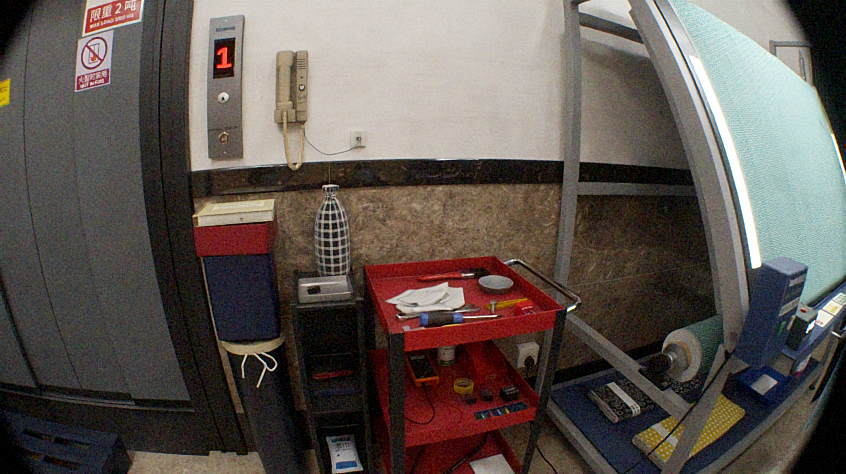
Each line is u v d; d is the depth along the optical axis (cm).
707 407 66.2
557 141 127.8
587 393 142.9
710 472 87.0
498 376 115.7
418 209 121.0
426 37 108.6
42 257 118.6
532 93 121.0
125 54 106.2
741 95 76.2
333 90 107.2
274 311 95.7
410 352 129.1
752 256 62.9
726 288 64.2
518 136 124.1
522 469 102.9
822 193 84.9
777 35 146.1
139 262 129.0
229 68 95.3
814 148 90.6
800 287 47.9
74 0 93.3
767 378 123.2
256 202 99.1
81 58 100.3
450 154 120.6
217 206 95.2
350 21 102.2
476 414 99.1
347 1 100.1
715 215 66.9
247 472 120.7
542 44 116.9
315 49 102.5
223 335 93.4
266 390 101.1
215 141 100.3
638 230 145.4
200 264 109.7
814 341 52.2
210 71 94.2
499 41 113.6
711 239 72.1
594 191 125.9
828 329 56.3
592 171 131.0
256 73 100.4
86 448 108.7
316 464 129.6
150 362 140.3
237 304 92.4
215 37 91.6
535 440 99.7
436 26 108.2
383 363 126.0
